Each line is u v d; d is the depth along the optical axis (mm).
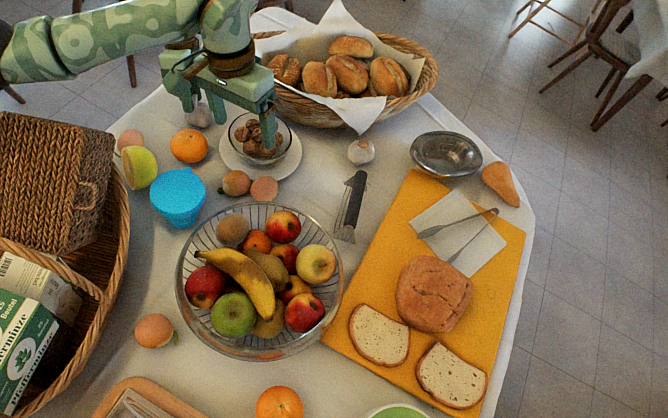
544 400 1459
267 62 854
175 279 569
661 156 2563
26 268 468
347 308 669
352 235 691
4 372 382
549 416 1429
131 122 785
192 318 535
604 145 2431
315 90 808
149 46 439
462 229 811
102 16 404
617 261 1932
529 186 2051
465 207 840
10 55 378
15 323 409
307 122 859
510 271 788
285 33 862
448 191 860
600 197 2154
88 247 633
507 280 775
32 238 476
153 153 759
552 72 2736
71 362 467
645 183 2343
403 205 811
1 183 460
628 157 2438
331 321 593
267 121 554
